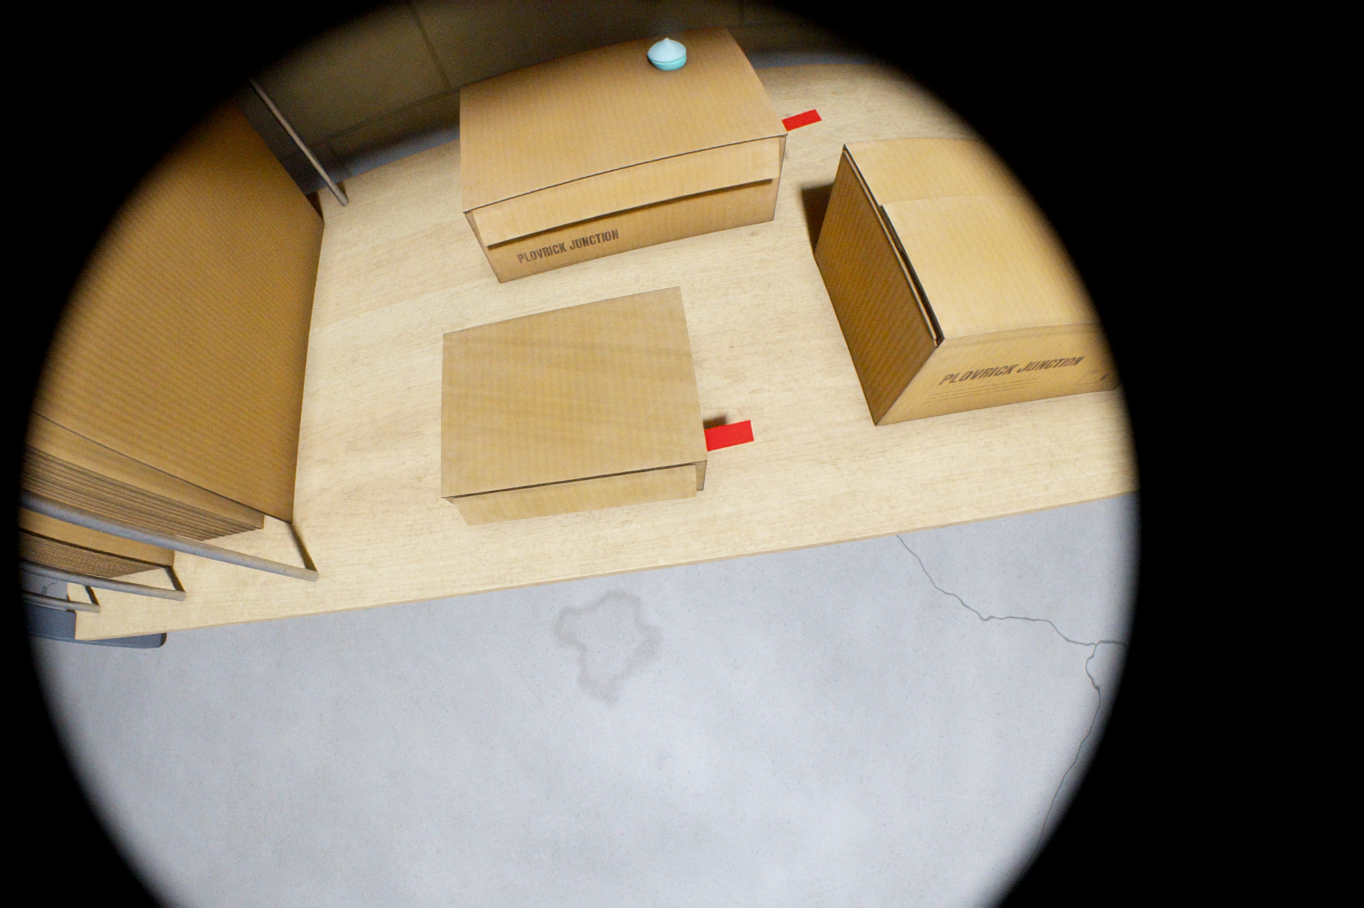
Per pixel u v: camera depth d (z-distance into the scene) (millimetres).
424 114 627
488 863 547
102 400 312
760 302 473
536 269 529
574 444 393
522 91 476
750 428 364
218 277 440
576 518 458
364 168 694
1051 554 497
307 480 535
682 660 560
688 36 453
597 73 460
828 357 445
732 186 447
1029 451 386
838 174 373
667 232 498
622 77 451
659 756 540
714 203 466
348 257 612
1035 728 460
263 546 527
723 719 535
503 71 582
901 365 352
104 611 564
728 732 531
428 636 631
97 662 752
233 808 630
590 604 597
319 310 599
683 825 517
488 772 574
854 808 485
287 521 520
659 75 442
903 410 391
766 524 421
